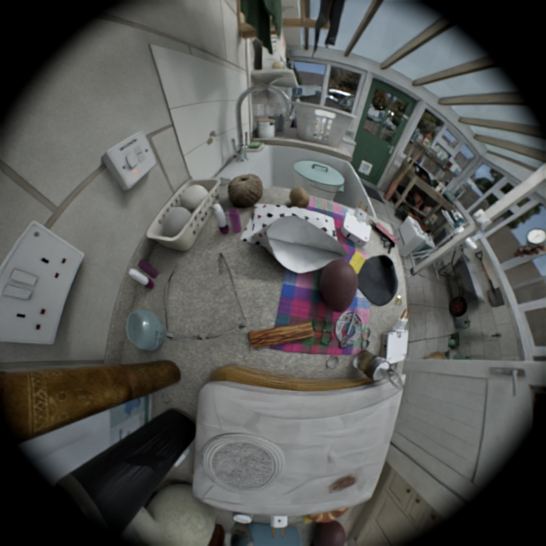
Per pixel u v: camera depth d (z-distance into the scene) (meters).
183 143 0.225
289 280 0.236
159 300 0.216
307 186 0.587
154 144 0.150
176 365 0.167
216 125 0.298
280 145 0.625
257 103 0.457
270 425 0.088
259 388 0.123
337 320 0.206
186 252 0.259
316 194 0.605
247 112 0.419
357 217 0.275
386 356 0.157
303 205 0.278
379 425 0.070
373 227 0.299
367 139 1.282
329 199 0.636
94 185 0.074
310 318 0.210
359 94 0.629
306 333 0.192
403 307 0.210
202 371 0.171
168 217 0.211
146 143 0.117
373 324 0.202
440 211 1.335
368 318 0.206
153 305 0.211
